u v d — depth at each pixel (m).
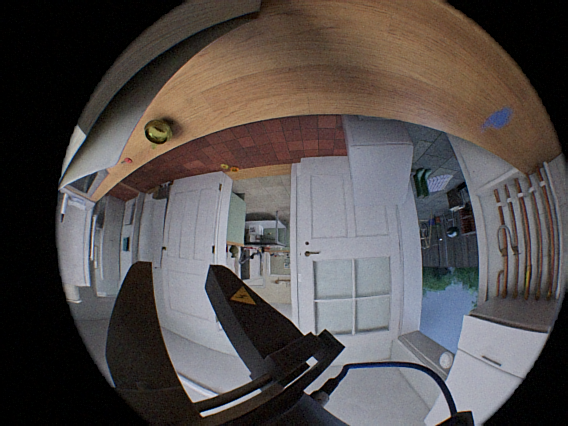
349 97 0.162
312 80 0.137
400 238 1.506
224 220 1.889
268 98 0.159
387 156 0.619
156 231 1.626
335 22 0.058
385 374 1.035
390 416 0.457
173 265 1.508
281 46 0.087
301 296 1.534
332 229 1.533
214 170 1.762
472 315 0.307
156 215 1.654
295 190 1.740
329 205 1.581
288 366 0.052
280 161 1.758
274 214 4.001
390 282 1.386
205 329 1.455
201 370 0.901
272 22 0.054
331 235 1.522
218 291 0.082
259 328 0.072
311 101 0.171
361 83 0.138
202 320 1.405
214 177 1.770
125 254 1.695
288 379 0.062
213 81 0.110
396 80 0.122
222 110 0.162
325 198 1.598
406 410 0.462
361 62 0.107
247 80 0.125
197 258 1.570
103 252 1.146
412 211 1.545
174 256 1.544
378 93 0.149
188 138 0.195
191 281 1.505
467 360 0.222
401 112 0.174
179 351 1.056
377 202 0.825
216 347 1.403
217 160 1.563
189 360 0.980
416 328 1.285
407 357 0.989
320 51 0.097
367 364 0.079
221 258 1.768
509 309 0.177
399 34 0.057
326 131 1.297
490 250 0.424
